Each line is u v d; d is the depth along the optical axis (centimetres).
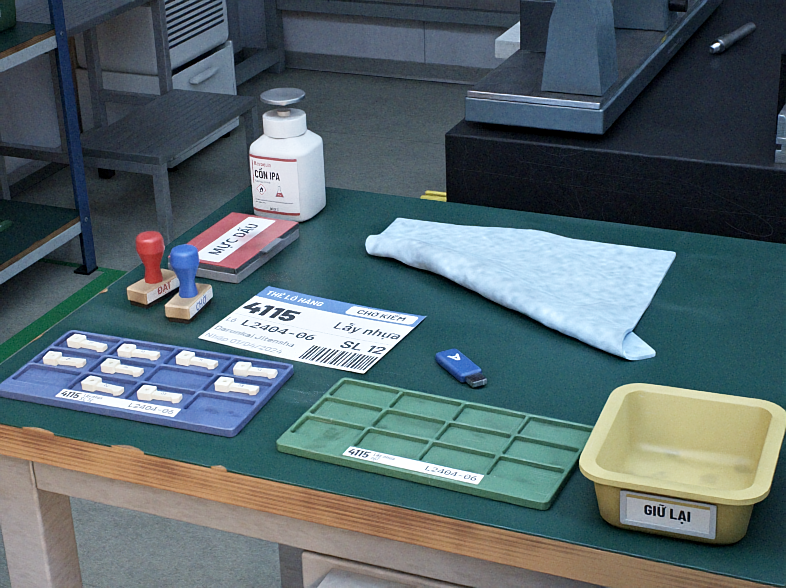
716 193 137.2
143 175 383.9
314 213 140.1
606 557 90.8
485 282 121.7
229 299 124.7
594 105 140.1
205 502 105.2
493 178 145.7
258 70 448.5
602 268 126.9
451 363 111.1
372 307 122.4
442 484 97.1
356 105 430.5
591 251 130.3
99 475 105.4
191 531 236.2
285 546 161.4
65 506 115.7
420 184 371.3
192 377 111.8
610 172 140.6
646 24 161.9
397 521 96.3
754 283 124.0
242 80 440.3
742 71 160.8
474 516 94.2
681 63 164.3
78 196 320.3
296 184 137.4
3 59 291.3
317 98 437.8
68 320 122.1
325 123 416.8
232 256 129.1
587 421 104.5
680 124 145.8
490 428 102.7
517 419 104.5
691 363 111.7
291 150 136.5
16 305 315.0
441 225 136.9
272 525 103.5
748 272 126.0
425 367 112.6
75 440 105.0
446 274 124.8
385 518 96.6
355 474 99.2
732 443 97.9
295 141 137.1
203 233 134.0
